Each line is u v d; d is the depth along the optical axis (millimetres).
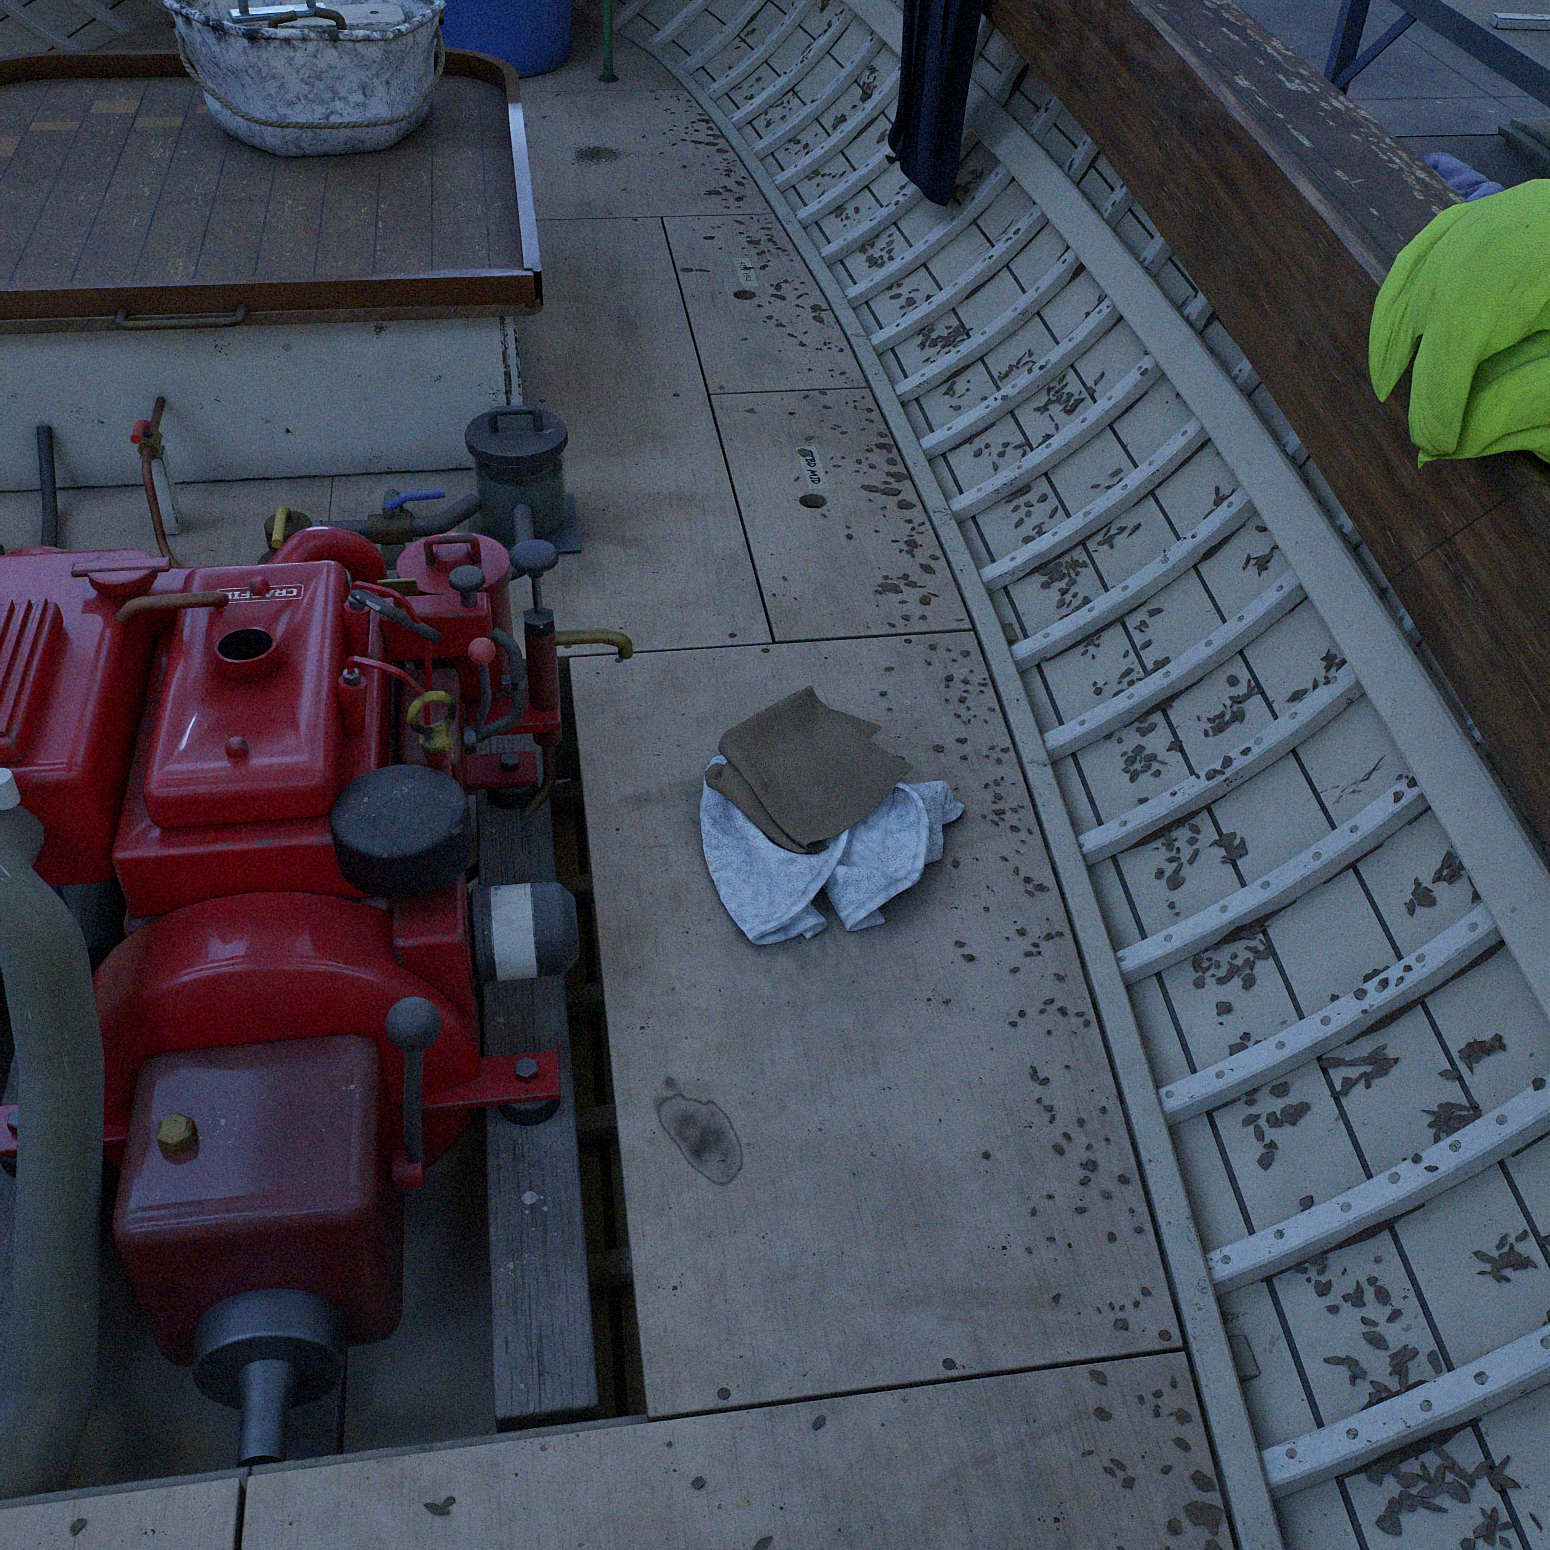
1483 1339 1030
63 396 1775
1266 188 1344
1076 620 1670
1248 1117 1228
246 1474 1019
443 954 1185
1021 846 1456
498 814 1530
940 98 2153
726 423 2022
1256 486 1556
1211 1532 994
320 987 1151
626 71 3017
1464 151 2913
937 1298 1110
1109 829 1465
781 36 2904
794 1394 1053
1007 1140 1212
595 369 2118
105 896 1287
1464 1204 1089
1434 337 976
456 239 1877
